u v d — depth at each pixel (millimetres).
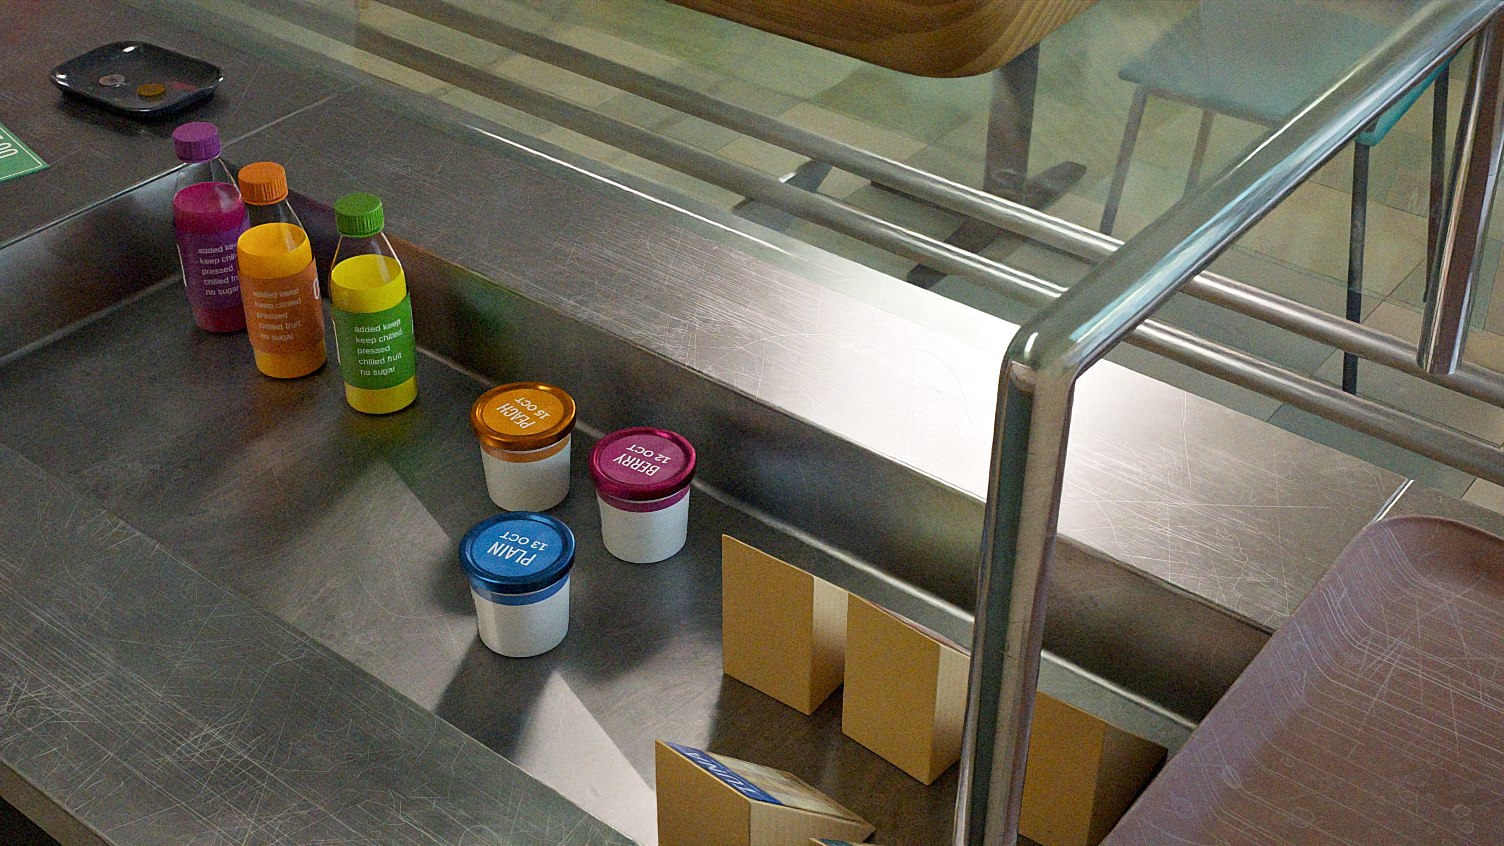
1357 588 1045
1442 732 963
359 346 1426
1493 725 967
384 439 1443
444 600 1288
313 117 1673
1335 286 3187
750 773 1067
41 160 1600
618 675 1228
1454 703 980
